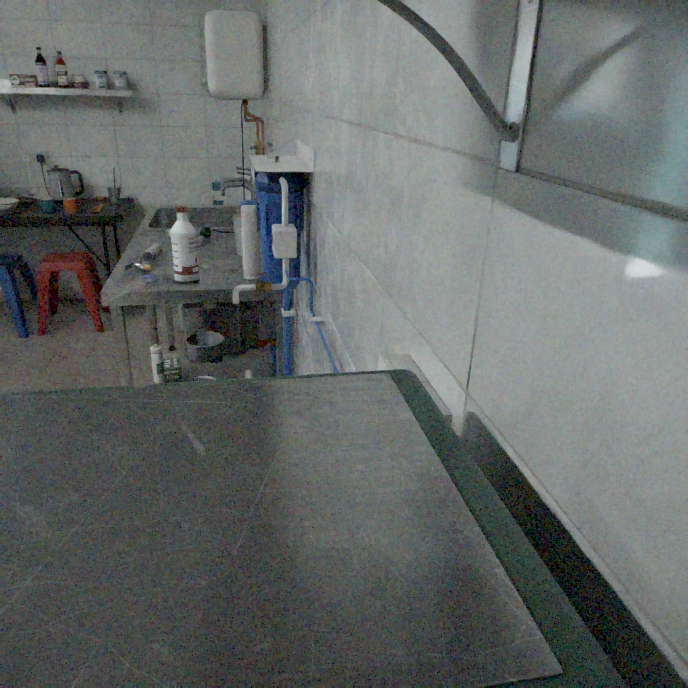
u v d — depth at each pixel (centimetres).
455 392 55.9
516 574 29.0
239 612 26.3
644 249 29.5
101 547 29.7
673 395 28.0
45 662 23.8
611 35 31.1
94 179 399.0
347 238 103.2
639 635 31.3
